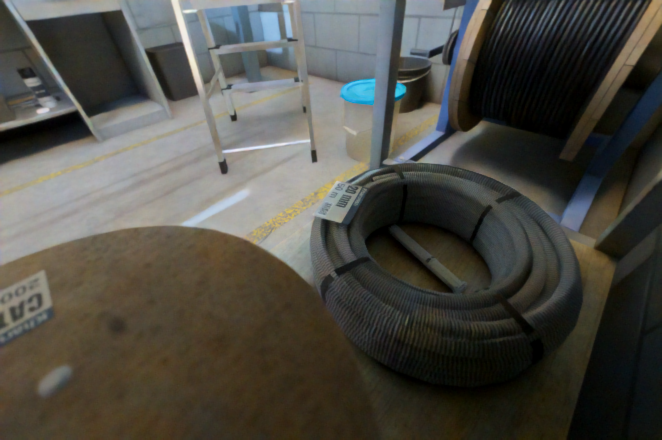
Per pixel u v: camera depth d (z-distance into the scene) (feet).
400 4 2.032
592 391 1.473
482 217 1.740
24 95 5.543
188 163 4.455
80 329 0.623
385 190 1.890
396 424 1.234
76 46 5.654
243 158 4.464
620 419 1.163
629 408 1.158
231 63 8.135
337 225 1.645
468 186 1.832
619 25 2.219
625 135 2.906
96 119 5.604
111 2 4.511
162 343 0.586
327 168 4.076
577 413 1.482
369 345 1.303
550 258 1.409
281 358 0.548
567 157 2.938
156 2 6.326
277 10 7.504
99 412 0.498
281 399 0.495
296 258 1.990
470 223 1.864
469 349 1.073
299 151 4.520
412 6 5.058
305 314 0.615
